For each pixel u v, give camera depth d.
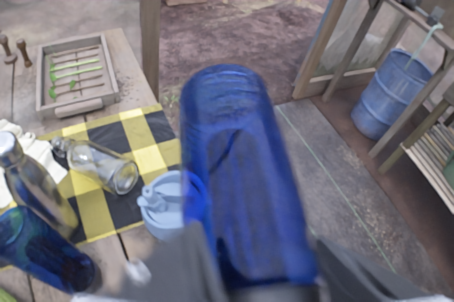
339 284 0.121
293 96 2.070
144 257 0.092
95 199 0.539
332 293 0.124
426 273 1.402
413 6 1.137
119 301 0.069
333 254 0.131
